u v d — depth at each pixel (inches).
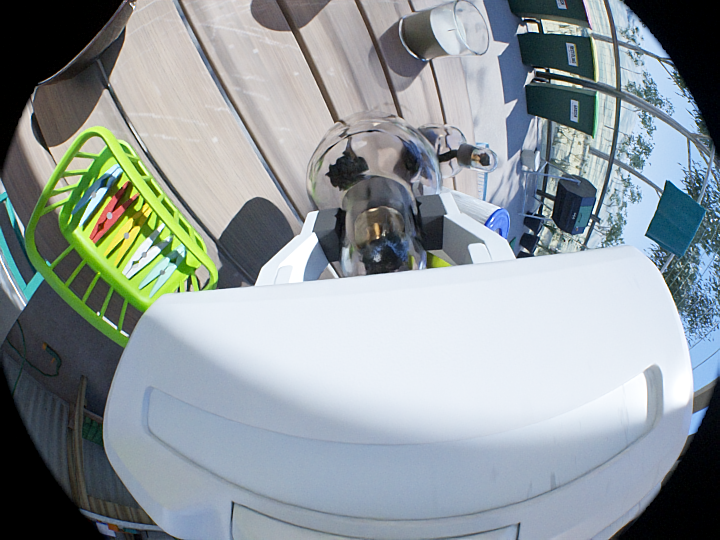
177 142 5.51
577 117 48.90
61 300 14.88
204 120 5.72
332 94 7.85
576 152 187.06
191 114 5.30
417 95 9.95
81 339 19.36
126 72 2.64
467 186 16.42
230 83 5.49
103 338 23.41
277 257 3.12
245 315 2.13
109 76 2.19
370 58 7.60
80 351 19.27
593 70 28.00
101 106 2.65
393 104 9.58
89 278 4.79
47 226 2.51
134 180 3.49
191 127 5.56
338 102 8.19
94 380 22.42
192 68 4.30
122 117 3.72
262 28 4.70
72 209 3.34
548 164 92.61
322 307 2.00
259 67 5.70
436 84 10.26
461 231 2.80
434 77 9.94
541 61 44.29
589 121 44.94
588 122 45.65
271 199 8.88
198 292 2.63
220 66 4.87
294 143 8.21
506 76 51.11
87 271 4.65
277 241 9.99
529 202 113.53
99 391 23.61
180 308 2.45
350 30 6.33
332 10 5.35
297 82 6.82
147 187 3.95
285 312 2.05
